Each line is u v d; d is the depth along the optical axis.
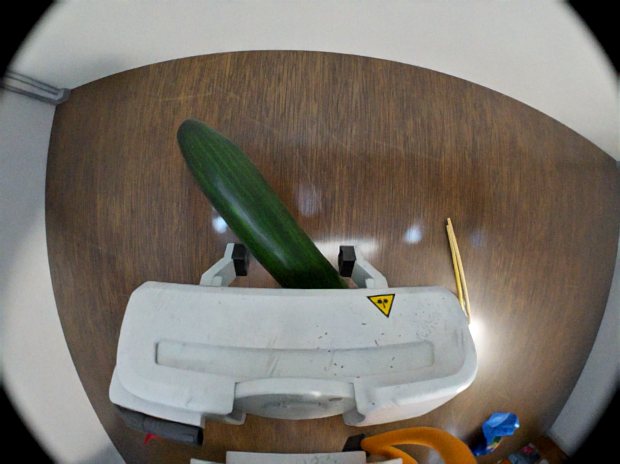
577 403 0.527
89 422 0.438
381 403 0.092
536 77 0.309
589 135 0.424
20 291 0.312
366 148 0.436
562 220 0.476
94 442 0.415
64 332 0.450
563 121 0.432
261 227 0.163
